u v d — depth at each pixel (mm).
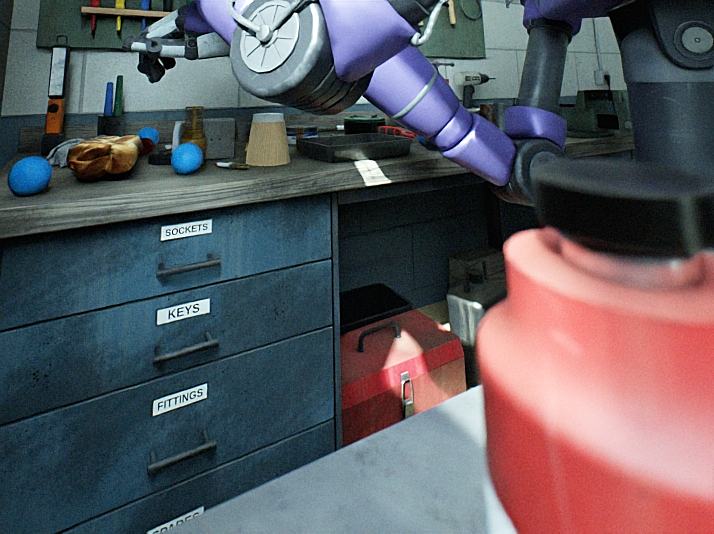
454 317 1322
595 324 87
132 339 735
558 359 92
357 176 936
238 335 814
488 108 1299
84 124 1306
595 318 87
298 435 834
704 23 525
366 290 1590
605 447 77
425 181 1072
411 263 1772
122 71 1394
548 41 863
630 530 73
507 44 2254
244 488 776
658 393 80
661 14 541
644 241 90
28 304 680
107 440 697
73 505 665
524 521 87
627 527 73
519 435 89
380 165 969
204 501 745
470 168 771
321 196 936
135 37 725
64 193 737
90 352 706
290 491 233
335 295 916
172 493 726
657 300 88
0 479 633
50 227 674
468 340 1282
